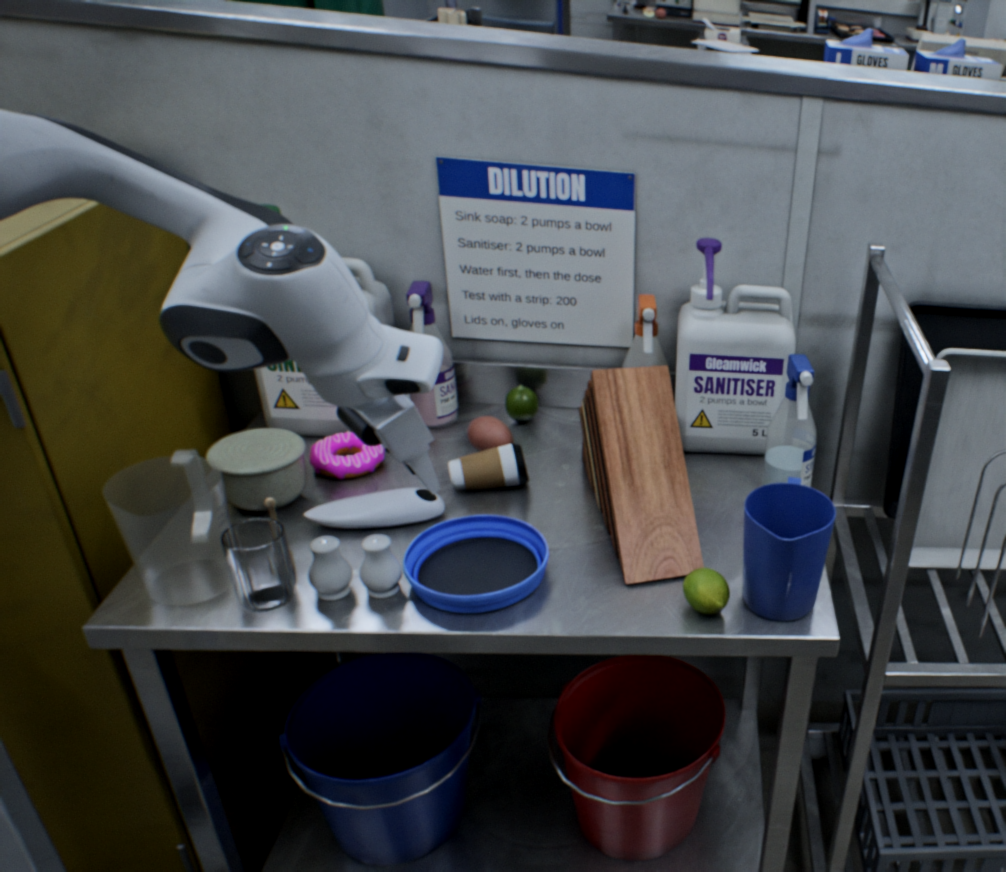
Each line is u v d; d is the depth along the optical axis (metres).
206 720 1.536
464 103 1.379
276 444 1.296
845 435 1.642
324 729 1.596
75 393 1.165
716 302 1.466
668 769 1.806
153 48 1.301
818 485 1.808
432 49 1.329
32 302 1.080
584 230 1.493
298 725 1.521
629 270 1.535
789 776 1.367
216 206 0.901
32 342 1.083
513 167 1.430
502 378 1.604
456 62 1.348
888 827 1.836
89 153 0.822
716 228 1.517
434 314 1.470
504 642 1.154
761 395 1.510
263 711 1.757
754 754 1.868
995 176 1.517
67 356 1.146
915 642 2.059
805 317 1.616
